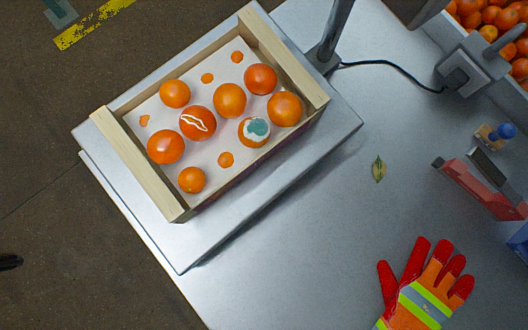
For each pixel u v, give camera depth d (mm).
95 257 1453
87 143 630
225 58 608
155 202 509
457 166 684
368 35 790
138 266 1450
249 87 566
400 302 661
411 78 768
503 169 740
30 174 1509
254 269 690
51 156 1526
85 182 1509
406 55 783
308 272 692
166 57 1625
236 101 545
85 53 1618
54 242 1459
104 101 1578
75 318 1407
